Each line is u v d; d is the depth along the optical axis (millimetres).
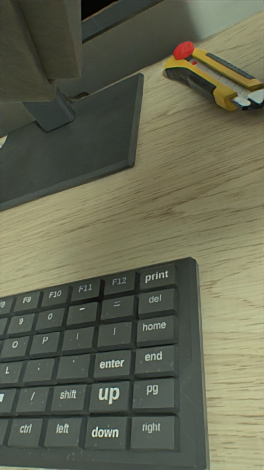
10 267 374
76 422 214
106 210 351
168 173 339
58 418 221
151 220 313
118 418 204
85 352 247
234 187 289
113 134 405
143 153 377
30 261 363
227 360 213
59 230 370
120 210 341
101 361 231
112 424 203
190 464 179
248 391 198
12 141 535
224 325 227
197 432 186
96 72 543
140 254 296
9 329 289
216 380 210
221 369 212
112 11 331
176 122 381
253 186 280
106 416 214
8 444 228
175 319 225
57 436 215
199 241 275
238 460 182
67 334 257
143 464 189
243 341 215
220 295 240
